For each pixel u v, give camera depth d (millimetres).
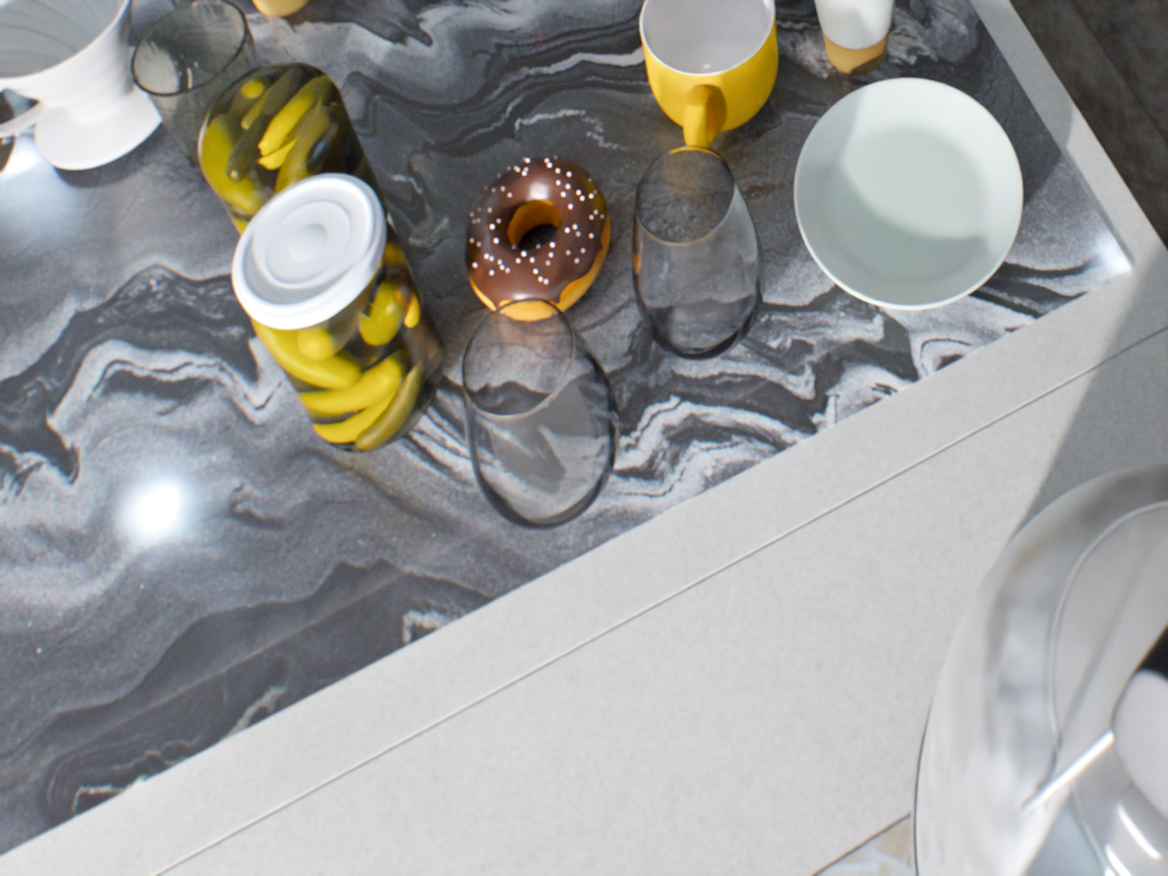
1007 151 814
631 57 909
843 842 578
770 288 775
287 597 658
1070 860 419
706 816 586
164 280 793
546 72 902
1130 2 2361
